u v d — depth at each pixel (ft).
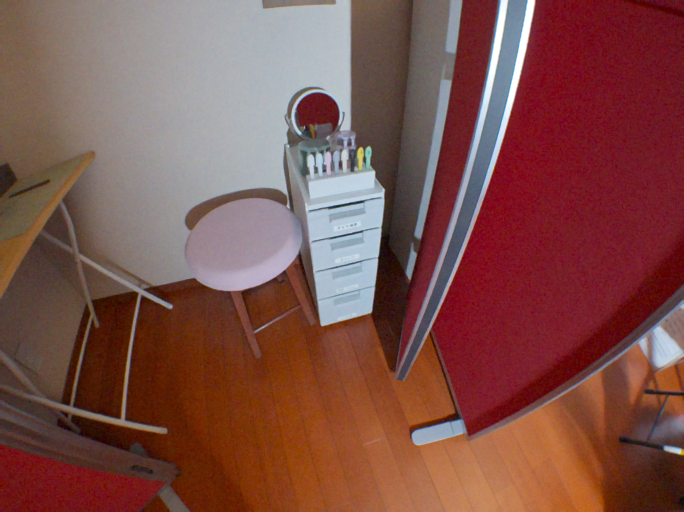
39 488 0.825
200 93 2.282
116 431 2.262
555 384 1.254
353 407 2.683
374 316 3.499
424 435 2.393
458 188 1.287
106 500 1.292
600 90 0.837
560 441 2.162
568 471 1.911
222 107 2.444
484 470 2.103
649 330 0.719
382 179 3.620
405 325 2.959
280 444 2.392
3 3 1.015
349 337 3.292
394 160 3.473
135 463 1.485
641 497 1.472
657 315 0.692
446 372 2.800
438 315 2.984
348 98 2.771
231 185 3.035
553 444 2.157
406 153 3.202
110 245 2.955
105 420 1.847
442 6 1.842
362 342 3.241
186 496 1.913
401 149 3.297
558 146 1.162
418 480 2.112
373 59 2.547
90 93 1.859
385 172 3.559
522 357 1.573
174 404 2.601
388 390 2.808
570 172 1.114
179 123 2.394
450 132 1.749
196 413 2.557
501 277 1.804
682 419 1.889
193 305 3.595
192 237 2.420
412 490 2.046
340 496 2.035
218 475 2.113
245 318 2.650
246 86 2.387
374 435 2.463
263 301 3.671
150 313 3.464
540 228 1.384
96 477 1.191
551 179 1.252
